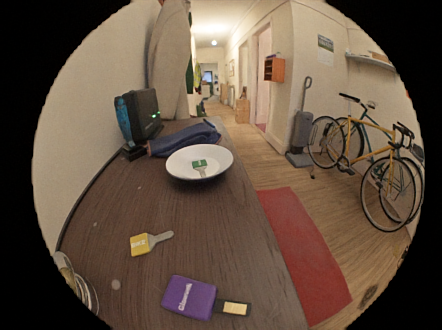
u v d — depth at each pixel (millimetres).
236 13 1950
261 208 166
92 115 230
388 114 896
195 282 90
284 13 953
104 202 168
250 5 1492
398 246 525
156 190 194
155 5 352
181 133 341
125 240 124
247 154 1949
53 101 90
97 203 165
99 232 125
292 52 1189
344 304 409
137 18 274
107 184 204
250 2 1394
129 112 285
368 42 605
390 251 554
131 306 67
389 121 911
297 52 1170
